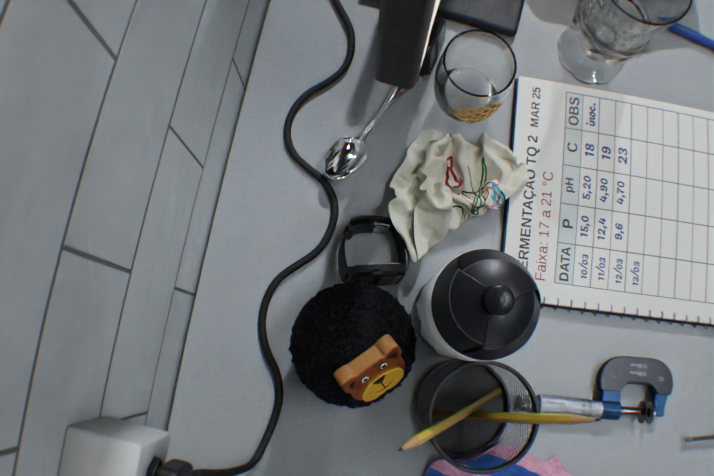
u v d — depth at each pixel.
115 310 0.371
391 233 0.557
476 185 0.564
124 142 0.340
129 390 0.418
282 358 0.535
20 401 0.268
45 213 0.267
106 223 0.336
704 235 0.550
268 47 0.590
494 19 0.587
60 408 0.312
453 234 0.558
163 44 0.365
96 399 0.361
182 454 0.517
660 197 0.556
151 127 0.375
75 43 0.262
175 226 0.460
